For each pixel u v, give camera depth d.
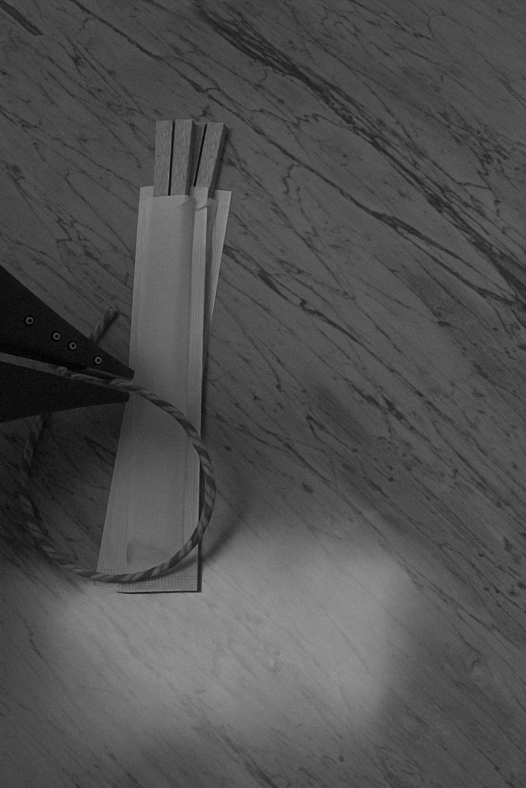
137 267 0.485
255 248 0.492
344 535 0.461
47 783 0.442
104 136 0.508
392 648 0.450
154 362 0.471
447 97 0.506
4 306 0.404
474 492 0.464
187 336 0.477
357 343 0.480
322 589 0.457
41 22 0.524
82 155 0.506
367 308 0.483
